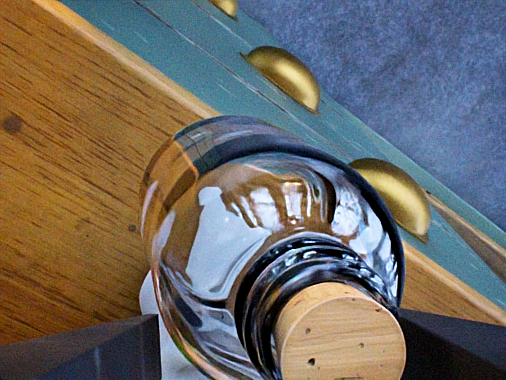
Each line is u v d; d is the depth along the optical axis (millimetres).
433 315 126
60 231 427
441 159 1578
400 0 1407
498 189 1651
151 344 134
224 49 769
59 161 410
